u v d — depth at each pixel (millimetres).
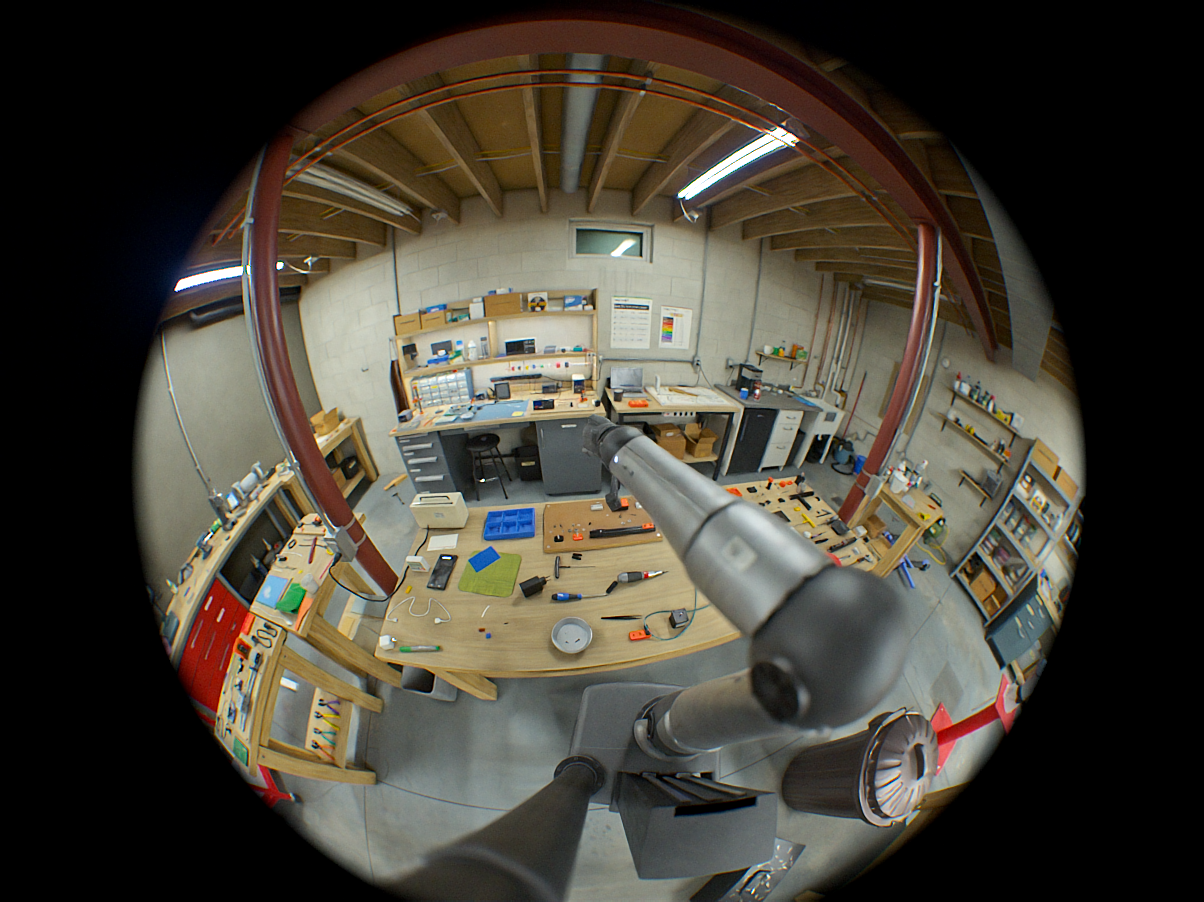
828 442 3000
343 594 1348
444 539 926
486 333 2174
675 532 207
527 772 730
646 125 644
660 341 2504
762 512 165
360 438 2328
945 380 1446
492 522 989
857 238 979
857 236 969
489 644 616
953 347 1190
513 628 668
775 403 2457
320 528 835
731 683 163
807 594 100
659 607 747
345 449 2418
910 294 1338
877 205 517
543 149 837
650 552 930
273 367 282
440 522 953
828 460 3310
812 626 85
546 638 653
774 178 892
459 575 800
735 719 120
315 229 543
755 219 1619
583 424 2147
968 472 1258
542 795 99
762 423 2569
